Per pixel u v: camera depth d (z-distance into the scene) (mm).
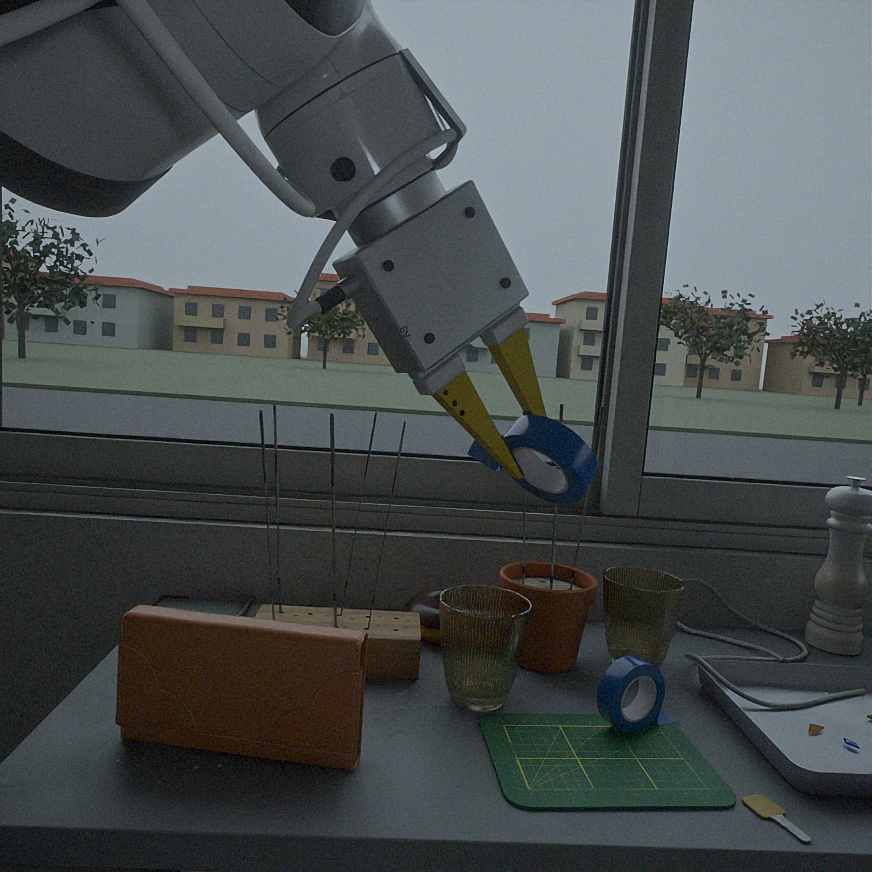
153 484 931
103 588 877
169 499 894
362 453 951
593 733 607
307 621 710
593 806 505
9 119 268
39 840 449
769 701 696
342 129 340
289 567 885
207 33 253
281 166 372
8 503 880
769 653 801
